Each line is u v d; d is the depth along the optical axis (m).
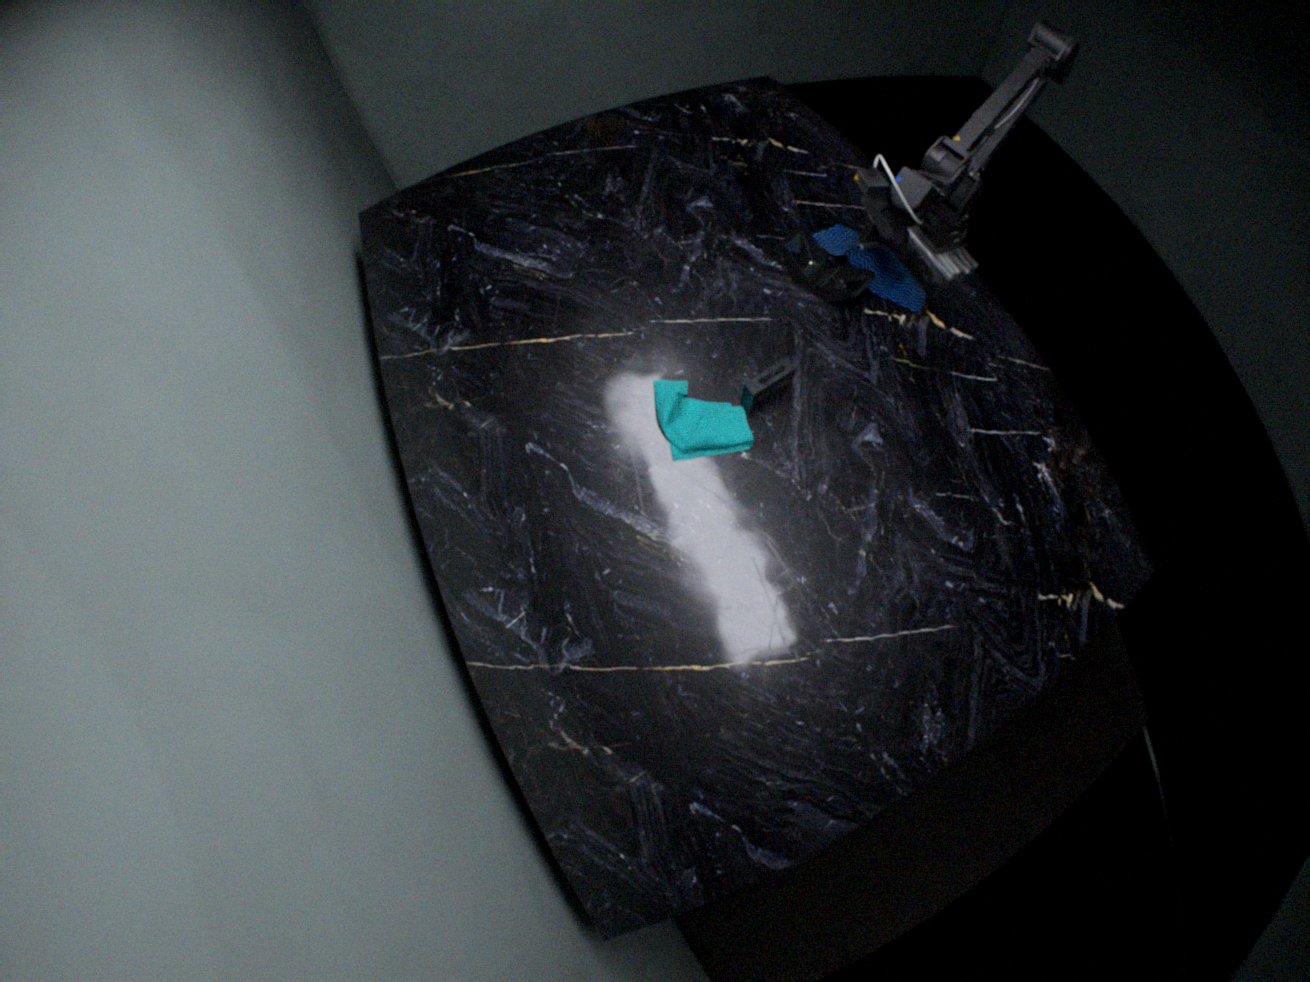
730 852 0.649
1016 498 0.803
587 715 0.719
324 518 0.670
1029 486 0.809
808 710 0.713
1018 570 0.764
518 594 0.777
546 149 1.108
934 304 0.932
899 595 0.761
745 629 0.754
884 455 0.833
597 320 0.926
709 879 0.636
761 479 0.824
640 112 1.151
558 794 0.682
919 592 0.761
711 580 0.778
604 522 0.809
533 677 0.737
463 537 0.806
